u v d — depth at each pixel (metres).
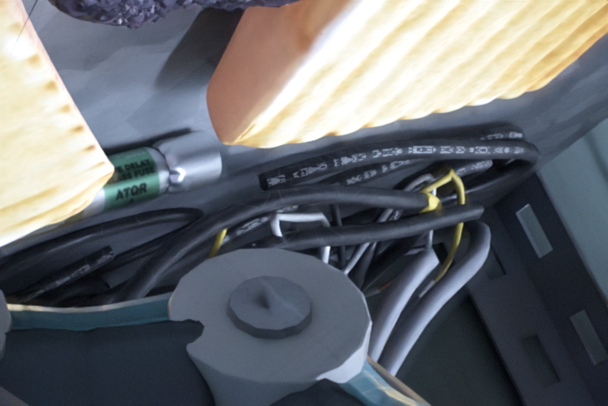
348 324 0.060
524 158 0.430
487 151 0.404
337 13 0.220
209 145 0.301
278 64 0.235
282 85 0.238
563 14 0.270
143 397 0.057
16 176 0.223
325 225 0.358
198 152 0.299
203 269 0.062
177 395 0.057
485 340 0.543
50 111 0.203
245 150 0.341
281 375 0.057
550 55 0.299
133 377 0.057
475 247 0.430
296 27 0.228
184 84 0.279
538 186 0.541
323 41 0.226
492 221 0.563
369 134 0.377
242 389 0.057
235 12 0.256
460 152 0.395
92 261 0.357
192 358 0.058
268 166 0.363
